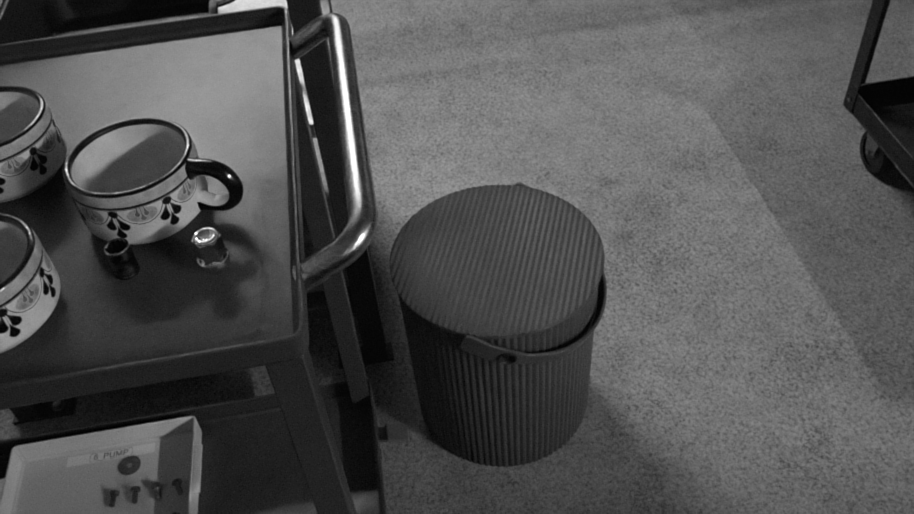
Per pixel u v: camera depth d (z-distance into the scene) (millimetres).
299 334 598
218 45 897
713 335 1608
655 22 2379
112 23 1503
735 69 2199
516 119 2111
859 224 1785
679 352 1585
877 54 2205
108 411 1575
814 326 1608
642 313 1656
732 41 2289
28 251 608
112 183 730
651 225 1823
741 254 1747
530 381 1284
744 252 1751
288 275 657
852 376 1525
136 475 1302
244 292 647
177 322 631
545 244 1316
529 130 2077
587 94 2164
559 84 2202
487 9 2485
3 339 603
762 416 1479
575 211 1360
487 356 1212
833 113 2048
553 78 2223
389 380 1583
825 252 1737
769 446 1438
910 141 1755
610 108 2118
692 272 1722
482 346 1198
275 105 815
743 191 1878
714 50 2265
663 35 2331
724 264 1731
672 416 1491
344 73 771
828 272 1699
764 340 1592
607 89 2174
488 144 2049
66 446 1326
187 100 830
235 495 1272
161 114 816
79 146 691
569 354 1293
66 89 857
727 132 2024
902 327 1593
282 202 717
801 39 2275
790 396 1504
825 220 1800
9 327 601
